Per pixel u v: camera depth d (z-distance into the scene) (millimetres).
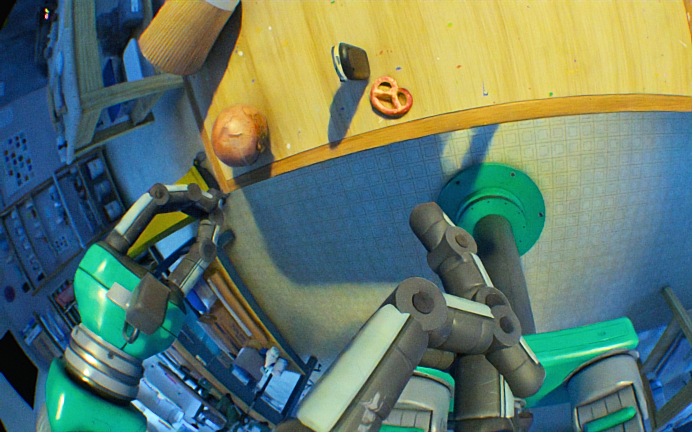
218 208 205
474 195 1075
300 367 2152
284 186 1386
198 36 183
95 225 1691
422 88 230
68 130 535
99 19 520
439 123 244
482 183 1079
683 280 1031
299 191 1379
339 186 1306
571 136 912
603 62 166
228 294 1626
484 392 72
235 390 1424
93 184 1779
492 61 201
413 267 1464
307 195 1380
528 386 70
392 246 1421
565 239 1154
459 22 189
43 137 925
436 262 120
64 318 1159
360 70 203
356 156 1201
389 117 252
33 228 879
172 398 2348
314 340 2198
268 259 1751
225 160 242
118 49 844
